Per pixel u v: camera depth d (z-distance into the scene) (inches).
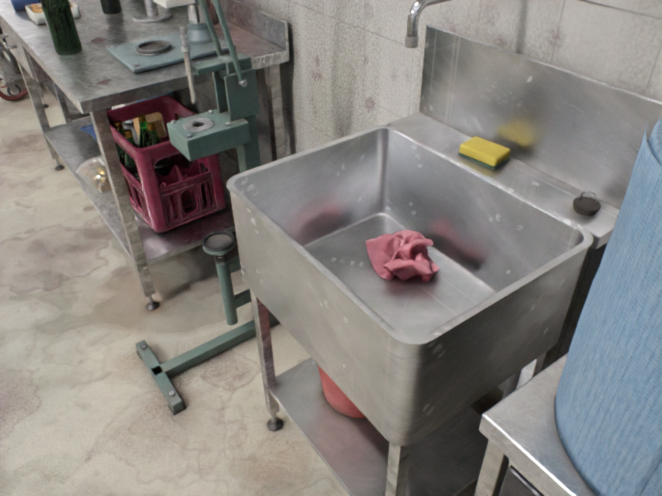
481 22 49.04
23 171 118.54
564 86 43.32
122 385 73.39
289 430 67.53
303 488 61.71
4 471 64.05
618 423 21.40
